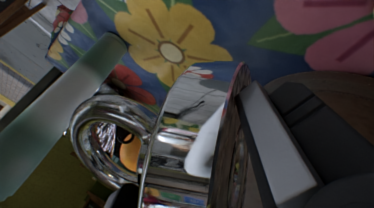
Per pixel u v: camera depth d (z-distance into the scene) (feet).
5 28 4.771
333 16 0.418
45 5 5.536
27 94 5.595
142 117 0.246
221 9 0.511
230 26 0.538
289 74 0.577
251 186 0.442
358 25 0.411
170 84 0.890
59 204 6.014
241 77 0.211
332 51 0.474
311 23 0.446
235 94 0.187
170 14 0.592
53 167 6.002
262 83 0.650
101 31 0.802
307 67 0.534
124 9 0.655
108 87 1.022
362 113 0.439
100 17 0.738
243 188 0.330
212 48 0.625
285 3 0.436
